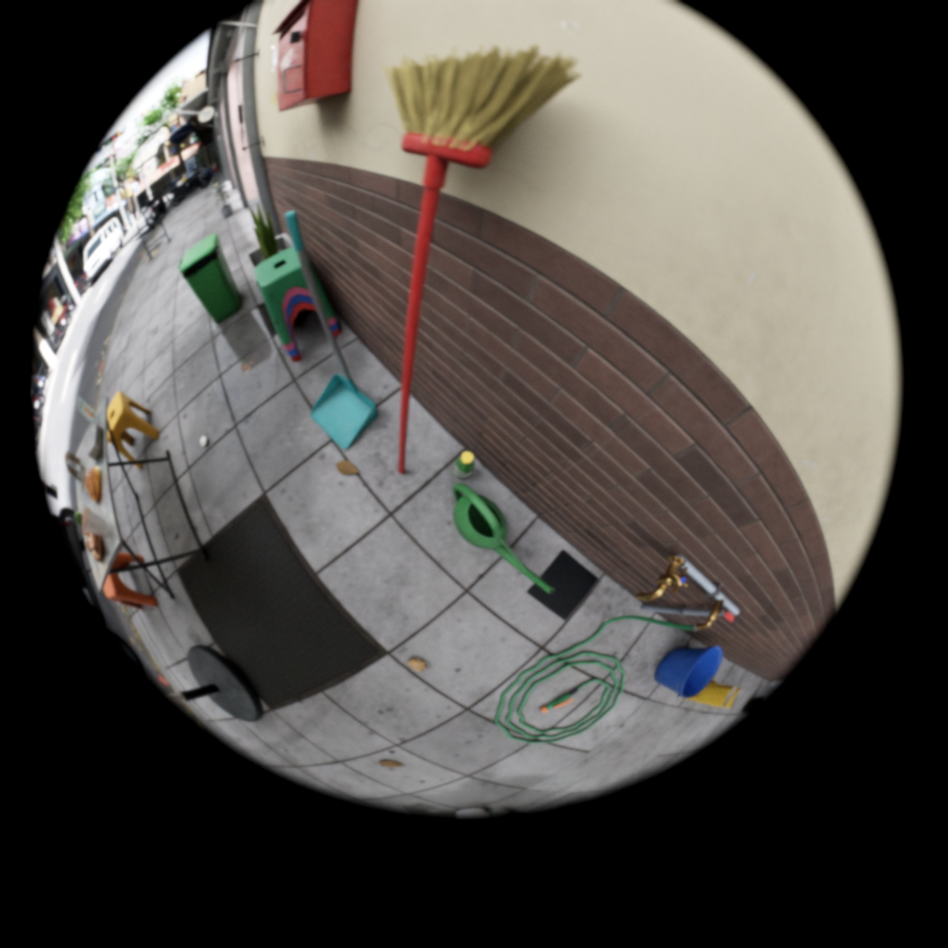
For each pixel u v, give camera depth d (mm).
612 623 700
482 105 190
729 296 190
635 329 314
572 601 767
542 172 270
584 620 720
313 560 772
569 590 795
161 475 751
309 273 600
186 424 943
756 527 244
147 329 1253
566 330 410
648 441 392
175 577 494
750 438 229
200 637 361
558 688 535
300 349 1284
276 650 500
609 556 735
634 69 97
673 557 424
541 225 325
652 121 136
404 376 583
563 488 702
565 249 326
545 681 562
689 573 400
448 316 630
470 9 102
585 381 437
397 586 773
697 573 389
